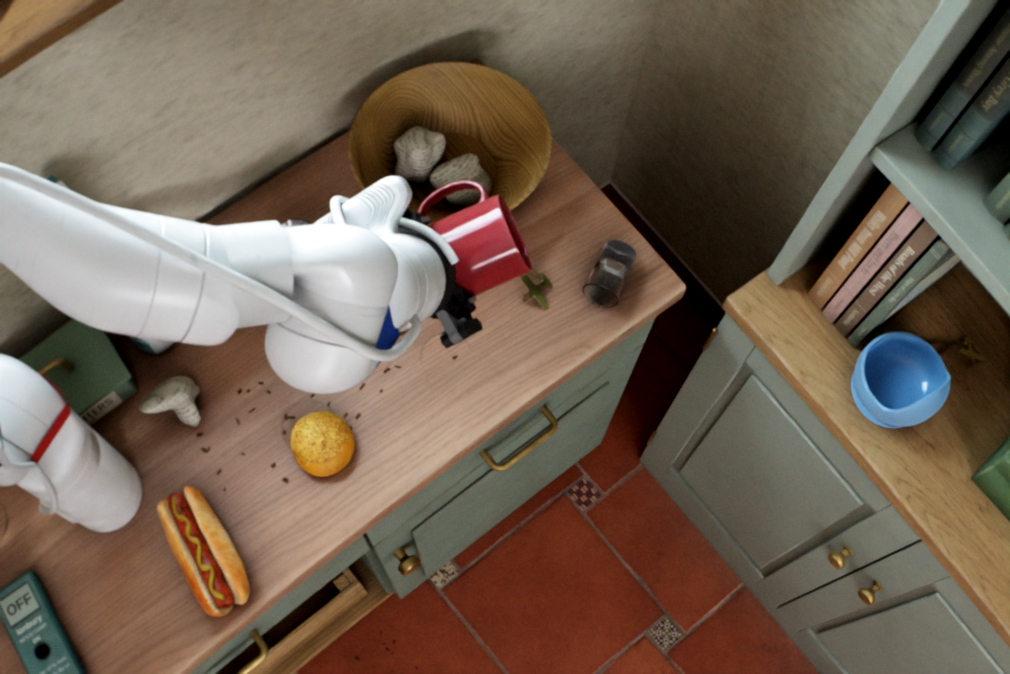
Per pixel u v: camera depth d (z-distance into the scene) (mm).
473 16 1172
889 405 1232
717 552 1965
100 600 985
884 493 1241
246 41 911
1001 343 1307
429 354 1131
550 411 1344
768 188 1610
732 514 1734
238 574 988
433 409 1118
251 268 501
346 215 697
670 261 2043
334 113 1144
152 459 1032
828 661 1832
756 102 1475
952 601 1294
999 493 1219
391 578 1508
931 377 1238
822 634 1770
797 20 1276
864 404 1201
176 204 1055
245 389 1074
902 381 1245
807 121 1414
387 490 1086
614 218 1223
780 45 1339
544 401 1271
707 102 1572
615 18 1429
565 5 1299
